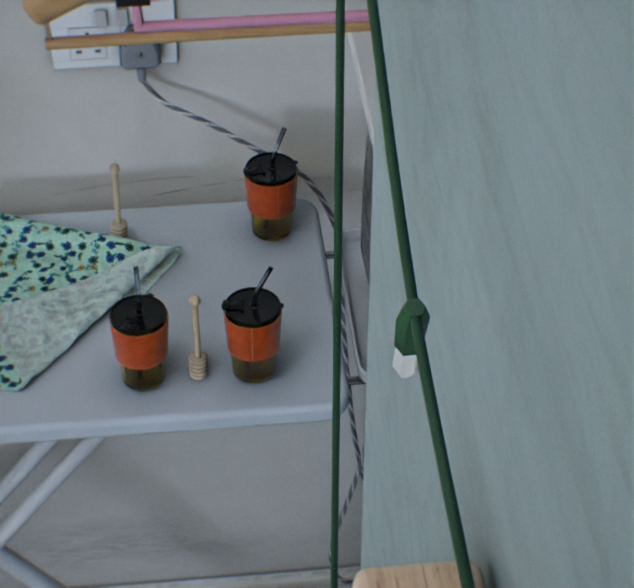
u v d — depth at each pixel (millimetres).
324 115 2171
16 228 2096
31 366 1915
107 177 2195
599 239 262
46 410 1881
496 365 353
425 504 471
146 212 2141
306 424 2511
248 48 2096
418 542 490
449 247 403
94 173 2188
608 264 258
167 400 1894
